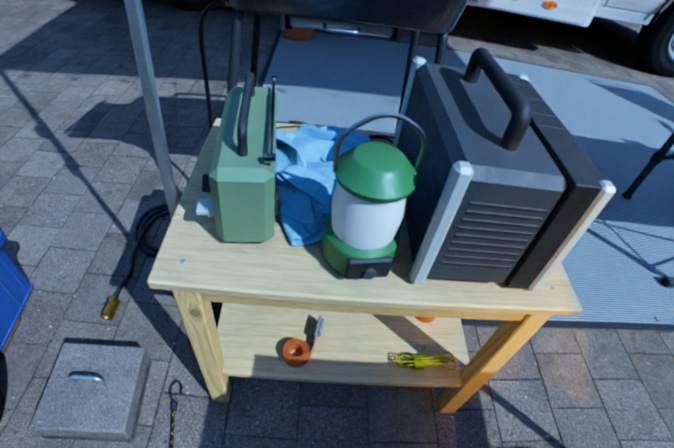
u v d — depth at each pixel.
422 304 0.518
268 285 0.512
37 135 1.515
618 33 3.973
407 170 0.440
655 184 1.750
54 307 0.982
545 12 2.589
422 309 0.526
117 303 0.995
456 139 0.438
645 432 0.898
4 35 2.224
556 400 0.943
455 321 0.908
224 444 0.805
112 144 1.515
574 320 1.128
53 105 1.691
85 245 1.143
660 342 1.099
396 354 0.834
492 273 0.516
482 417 0.901
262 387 0.908
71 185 1.323
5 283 0.889
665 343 1.098
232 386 0.902
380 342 0.852
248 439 0.819
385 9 0.703
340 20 0.729
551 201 0.421
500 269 0.510
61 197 1.275
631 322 1.140
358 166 0.430
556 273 0.578
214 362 0.709
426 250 0.481
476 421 0.893
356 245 0.492
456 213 0.438
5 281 0.889
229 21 2.670
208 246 0.547
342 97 1.961
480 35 3.088
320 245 0.571
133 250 1.124
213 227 0.574
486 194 0.417
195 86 1.916
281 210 0.596
